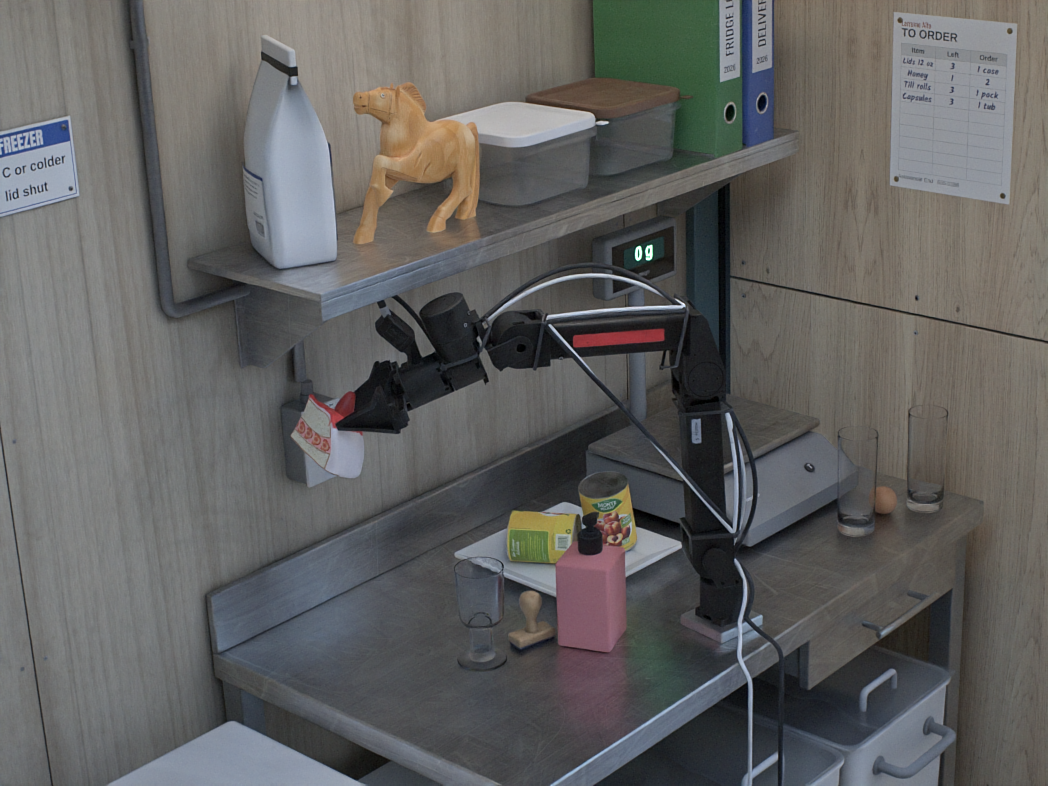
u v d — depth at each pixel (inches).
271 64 94.94
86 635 97.81
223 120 97.70
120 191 93.75
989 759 128.32
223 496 102.98
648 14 113.51
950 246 119.16
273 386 104.10
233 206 99.37
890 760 115.96
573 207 103.98
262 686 101.91
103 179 92.84
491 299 116.11
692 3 111.12
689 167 111.24
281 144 93.34
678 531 116.50
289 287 92.54
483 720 96.25
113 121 92.58
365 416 96.06
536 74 115.01
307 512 108.02
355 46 103.50
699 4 110.80
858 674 125.01
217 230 98.90
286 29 99.60
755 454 117.22
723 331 133.85
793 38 122.79
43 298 91.63
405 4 105.66
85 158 91.79
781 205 127.24
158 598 100.98
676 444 118.74
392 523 112.49
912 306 122.38
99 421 95.67
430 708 97.63
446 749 93.77
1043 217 114.12
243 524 104.51
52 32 88.93
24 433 92.39
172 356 98.36
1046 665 123.03
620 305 125.88
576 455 124.44
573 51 117.13
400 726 96.05
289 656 103.58
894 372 124.79
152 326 96.98
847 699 126.20
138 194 94.61
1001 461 121.05
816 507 117.37
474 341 96.31
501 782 90.71
